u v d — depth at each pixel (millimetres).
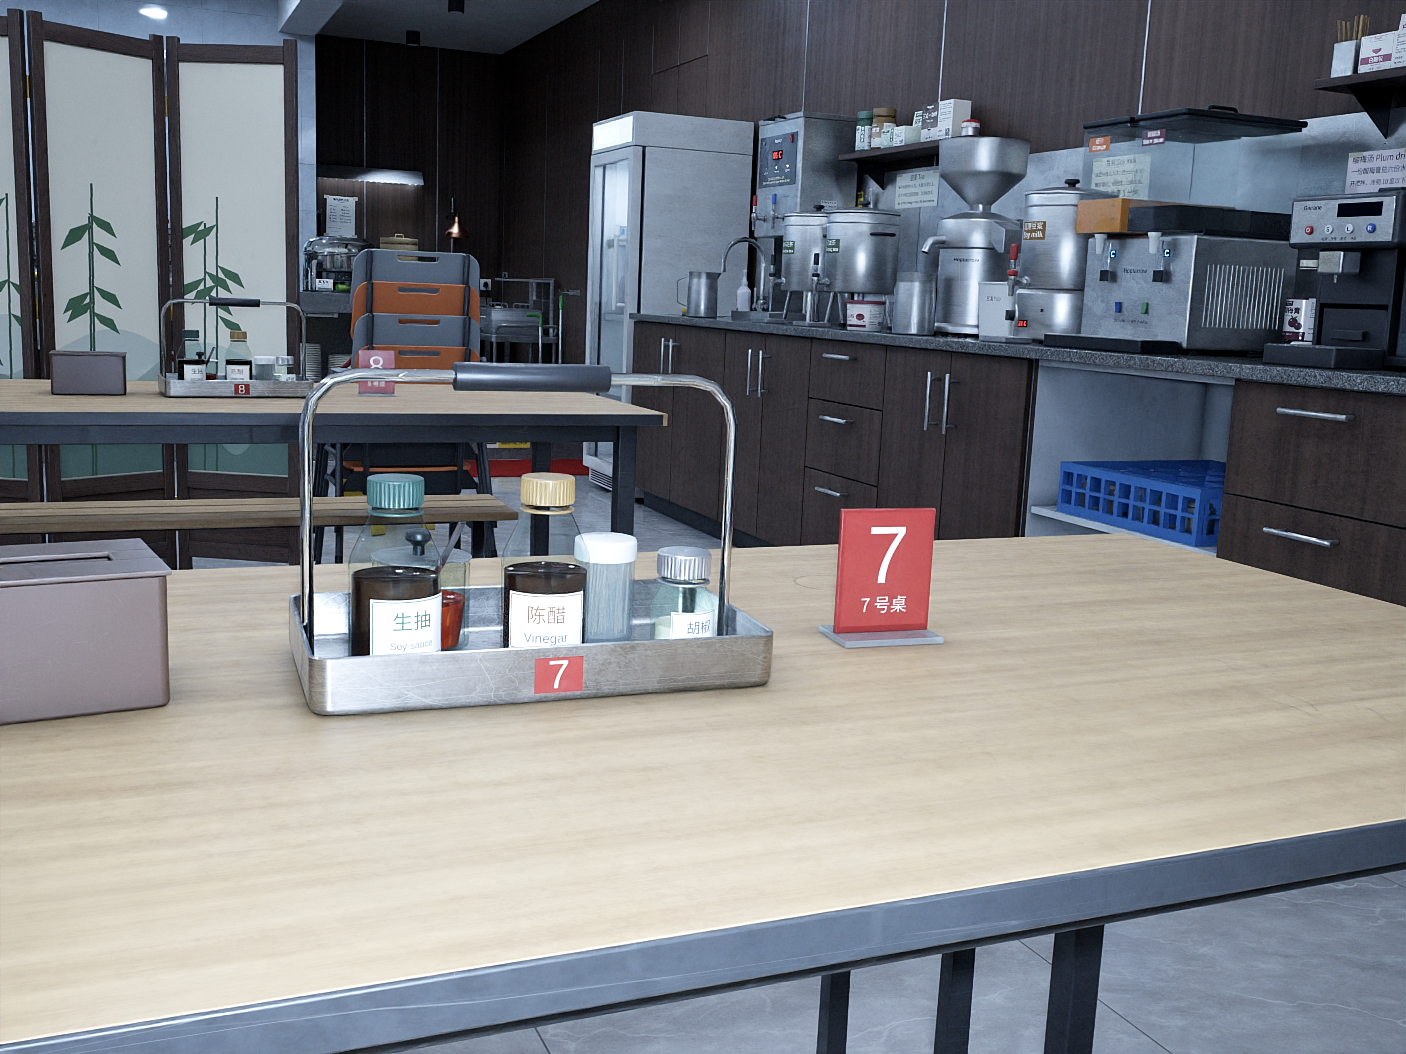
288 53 3945
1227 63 3696
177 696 802
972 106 4793
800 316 5499
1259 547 2842
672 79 7329
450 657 791
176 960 495
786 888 577
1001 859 616
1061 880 603
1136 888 622
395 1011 488
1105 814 677
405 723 771
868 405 4304
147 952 500
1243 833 660
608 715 801
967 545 1419
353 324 3886
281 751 717
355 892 556
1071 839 643
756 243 6102
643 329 6118
